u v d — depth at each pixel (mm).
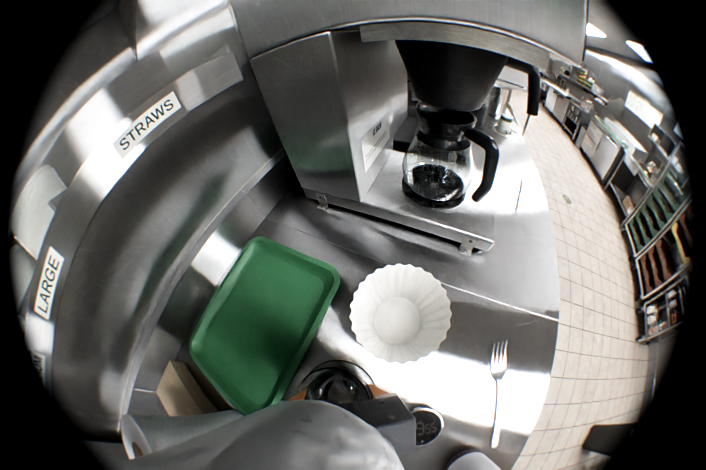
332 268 361
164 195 262
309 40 168
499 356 224
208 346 306
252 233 474
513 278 298
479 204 360
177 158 264
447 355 254
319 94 239
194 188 323
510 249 334
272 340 309
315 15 134
